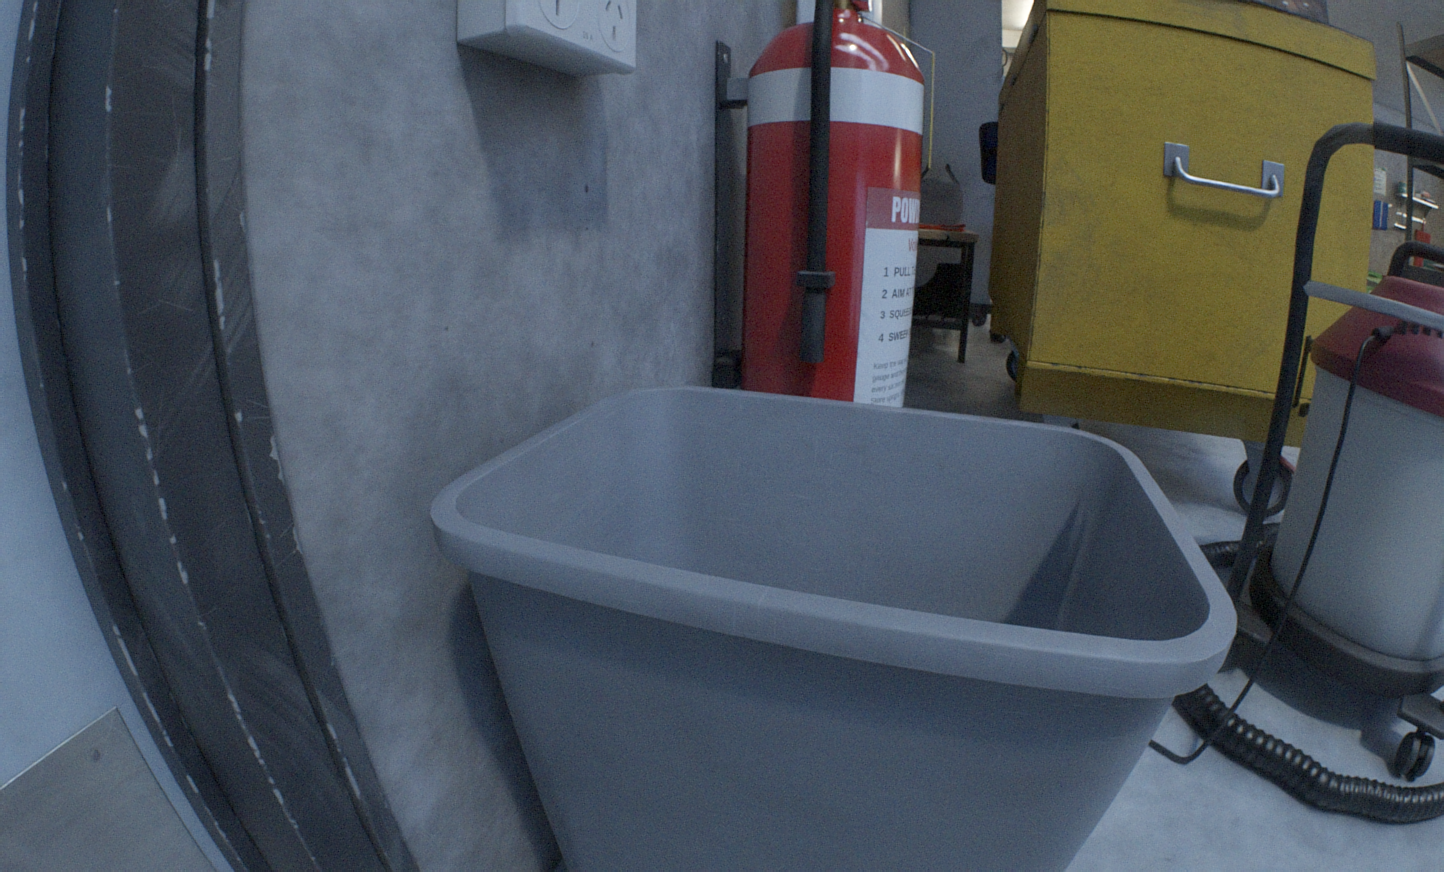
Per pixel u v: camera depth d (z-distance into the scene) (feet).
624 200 1.445
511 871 1.258
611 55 1.050
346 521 0.812
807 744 0.692
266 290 0.651
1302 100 2.224
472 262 0.998
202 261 0.550
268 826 0.751
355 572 0.833
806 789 0.722
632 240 1.510
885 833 0.711
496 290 1.067
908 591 1.275
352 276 0.773
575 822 0.932
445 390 0.980
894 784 0.674
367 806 0.808
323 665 0.737
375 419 0.847
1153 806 1.514
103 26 0.379
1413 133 1.054
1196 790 1.532
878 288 1.764
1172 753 1.675
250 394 0.614
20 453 0.564
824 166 1.588
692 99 1.720
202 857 0.812
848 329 1.786
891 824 0.701
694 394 1.326
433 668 1.005
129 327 0.480
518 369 1.159
